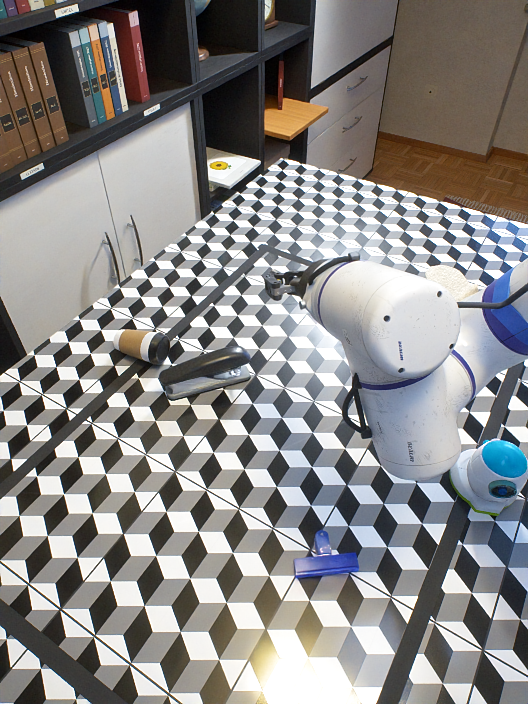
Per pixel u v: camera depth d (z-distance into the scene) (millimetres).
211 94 1879
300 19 1897
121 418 977
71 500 860
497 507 828
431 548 801
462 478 857
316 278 637
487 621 728
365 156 2911
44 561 789
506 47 2849
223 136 1965
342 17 2079
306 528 824
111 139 1298
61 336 1133
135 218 1504
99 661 695
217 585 763
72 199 1282
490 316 589
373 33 2387
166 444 936
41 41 1185
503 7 2750
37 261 1262
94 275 1448
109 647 707
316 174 1644
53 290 1341
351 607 741
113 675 684
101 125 1285
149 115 1378
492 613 735
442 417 578
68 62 1180
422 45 3061
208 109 1926
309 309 640
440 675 682
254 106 1816
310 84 2063
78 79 1196
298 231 1417
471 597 750
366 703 661
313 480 884
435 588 759
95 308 1197
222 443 937
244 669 688
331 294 579
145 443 938
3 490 873
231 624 726
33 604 746
